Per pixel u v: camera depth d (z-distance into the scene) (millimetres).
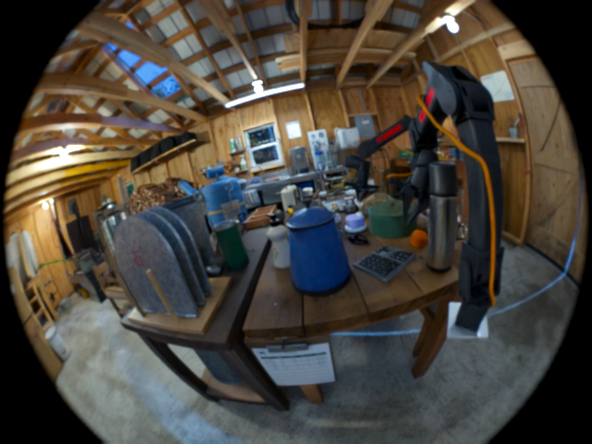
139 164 2907
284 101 2880
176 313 416
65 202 1935
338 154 3142
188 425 415
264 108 2925
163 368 807
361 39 1173
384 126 2934
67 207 2013
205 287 513
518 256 826
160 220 420
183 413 490
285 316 375
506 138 873
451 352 588
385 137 651
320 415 533
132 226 374
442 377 481
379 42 1307
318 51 1574
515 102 528
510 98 575
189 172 3295
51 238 1377
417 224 645
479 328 165
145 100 1309
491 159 138
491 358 361
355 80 2657
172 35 1146
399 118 2858
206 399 631
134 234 379
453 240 322
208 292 510
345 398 602
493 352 382
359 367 766
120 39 311
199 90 2381
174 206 607
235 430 451
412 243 499
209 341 352
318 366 454
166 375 751
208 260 759
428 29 708
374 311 328
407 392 508
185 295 405
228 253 666
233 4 1024
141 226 372
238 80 2438
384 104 2798
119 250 396
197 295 462
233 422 502
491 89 799
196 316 416
